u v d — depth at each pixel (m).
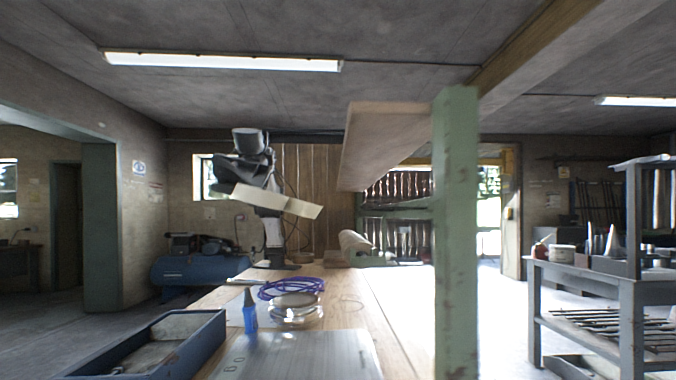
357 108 0.252
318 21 1.252
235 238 2.787
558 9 1.076
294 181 1.149
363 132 0.313
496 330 1.732
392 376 0.301
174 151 2.740
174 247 2.374
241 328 0.432
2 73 1.367
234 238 2.786
